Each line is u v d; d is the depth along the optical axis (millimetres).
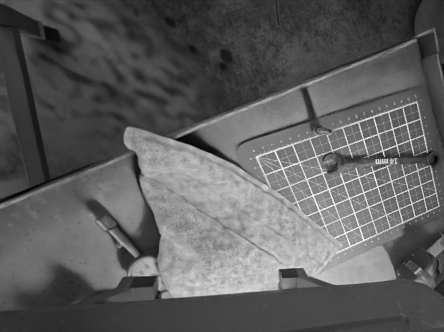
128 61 896
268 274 490
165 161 371
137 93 927
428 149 565
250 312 136
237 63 1003
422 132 550
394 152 540
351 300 157
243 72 1017
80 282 418
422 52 504
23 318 113
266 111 443
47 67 835
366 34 1131
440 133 566
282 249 485
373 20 1126
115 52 880
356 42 1126
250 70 1023
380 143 525
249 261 466
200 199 437
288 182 484
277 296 151
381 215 569
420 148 558
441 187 603
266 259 479
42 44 819
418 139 551
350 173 520
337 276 576
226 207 454
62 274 407
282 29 1023
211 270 438
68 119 884
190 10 916
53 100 860
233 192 450
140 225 425
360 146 512
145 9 877
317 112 472
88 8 832
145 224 427
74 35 837
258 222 467
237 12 962
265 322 131
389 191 560
